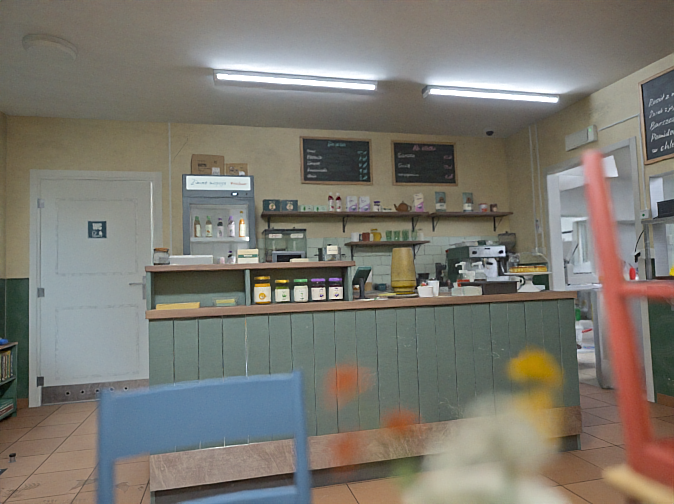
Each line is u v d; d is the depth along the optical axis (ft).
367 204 15.461
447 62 11.087
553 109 14.554
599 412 10.969
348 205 15.279
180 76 11.364
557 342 8.672
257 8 8.632
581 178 18.045
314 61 10.811
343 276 8.055
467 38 9.987
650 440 1.950
